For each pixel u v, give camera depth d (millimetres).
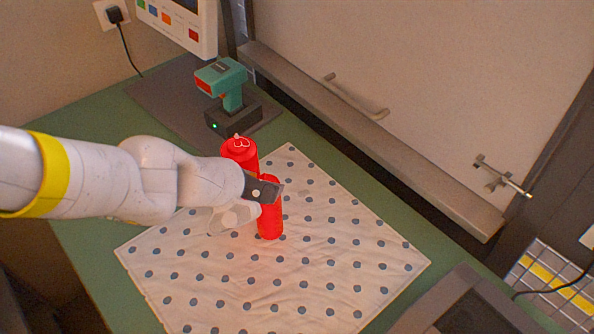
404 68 872
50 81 1162
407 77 879
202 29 945
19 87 1116
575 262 823
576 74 616
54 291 1635
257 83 1471
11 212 334
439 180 925
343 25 947
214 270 858
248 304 813
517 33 653
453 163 904
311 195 983
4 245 1364
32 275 1515
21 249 1418
